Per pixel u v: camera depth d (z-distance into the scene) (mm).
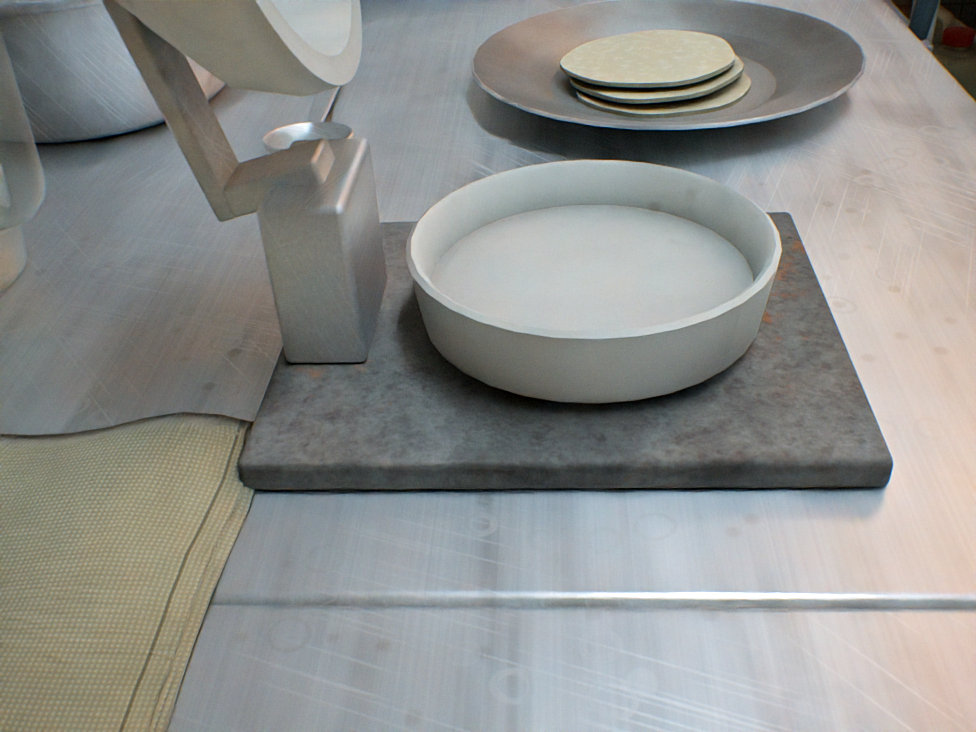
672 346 318
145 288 446
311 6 350
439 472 322
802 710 254
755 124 553
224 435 345
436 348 373
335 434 335
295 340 362
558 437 327
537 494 324
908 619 275
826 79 557
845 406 332
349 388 356
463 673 270
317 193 340
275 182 346
